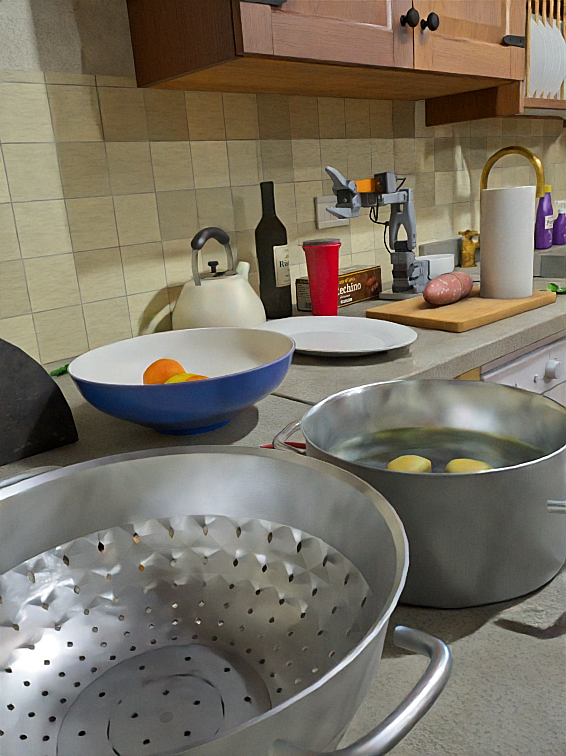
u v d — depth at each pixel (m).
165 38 1.178
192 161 1.393
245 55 1.074
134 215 1.320
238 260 1.520
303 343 1.213
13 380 0.752
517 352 1.283
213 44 1.089
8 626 0.376
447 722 0.354
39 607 0.394
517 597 0.450
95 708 0.353
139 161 1.309
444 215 2.053
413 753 0.337
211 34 1.087
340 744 0.346
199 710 0.347
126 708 0.352
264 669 0.371
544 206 2.344
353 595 0.361
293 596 0.400
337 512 0.382
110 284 1.307
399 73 1.358
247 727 0.210
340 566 0.378
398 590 0.266
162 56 1.197
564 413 0.506
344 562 0.376
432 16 1.304
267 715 0.208
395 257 1.560
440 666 0.230
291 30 1.103
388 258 1.896
